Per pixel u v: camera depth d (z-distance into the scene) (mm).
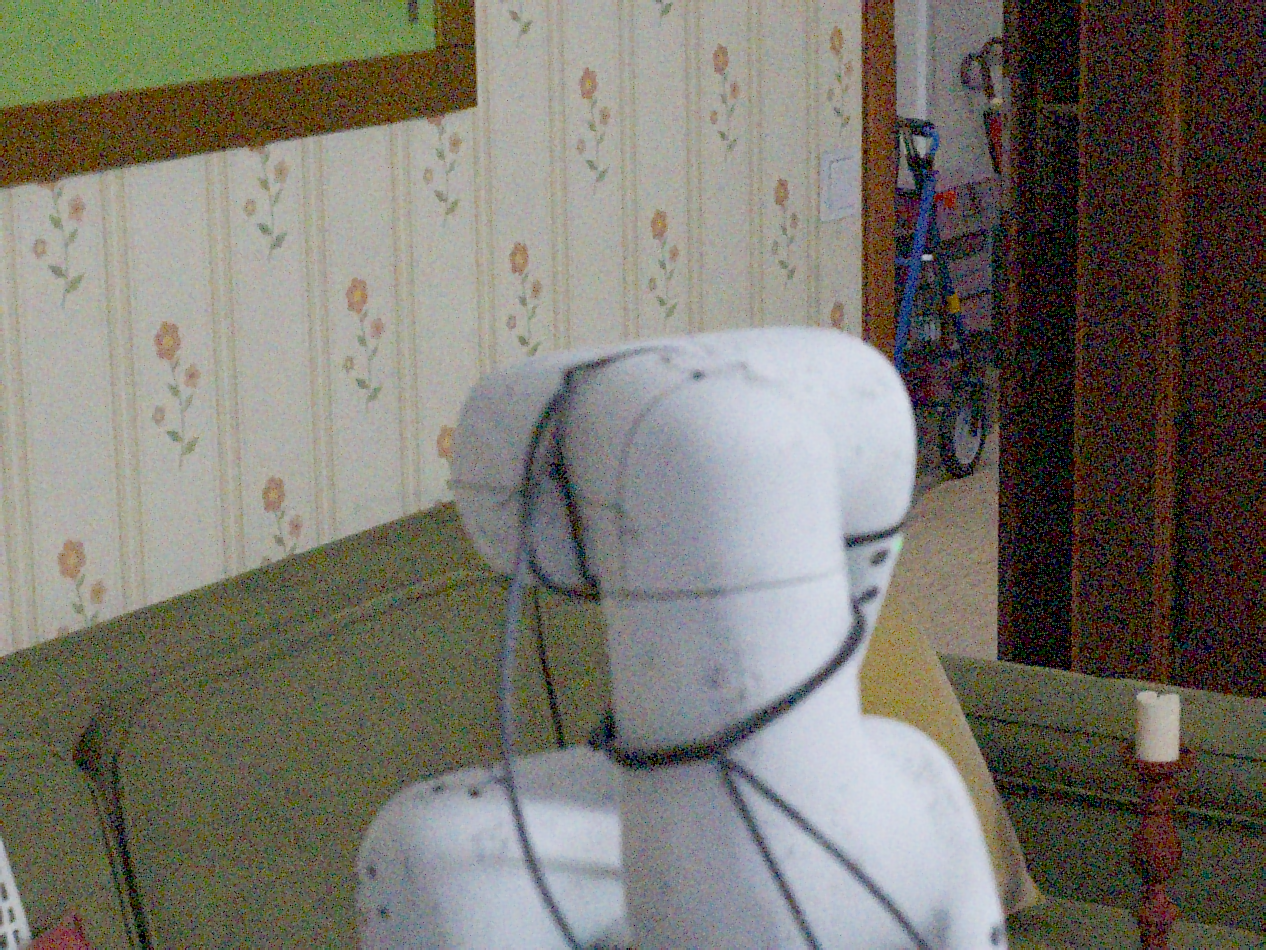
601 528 976
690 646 956
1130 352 4505
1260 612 4477
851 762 975
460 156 2931
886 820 982
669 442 954
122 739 2332
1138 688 3201
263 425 2716
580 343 3145
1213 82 4356
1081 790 3176
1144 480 4532
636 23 3175
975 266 7318
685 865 961
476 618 2683
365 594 2665
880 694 2943
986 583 6068
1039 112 4730
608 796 1175
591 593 1031
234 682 2434
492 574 2740
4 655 2368
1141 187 4446
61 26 2430
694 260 3323
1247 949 2993
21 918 2176
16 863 2187
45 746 2261
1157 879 2852
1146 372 4498
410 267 2880
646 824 971
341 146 2772
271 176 2691
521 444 1024
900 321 6557
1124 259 4482
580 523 1010
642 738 971
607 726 1005
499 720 925
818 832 932
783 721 958
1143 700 2823
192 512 2645
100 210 2507
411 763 2560
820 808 964
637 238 3219
